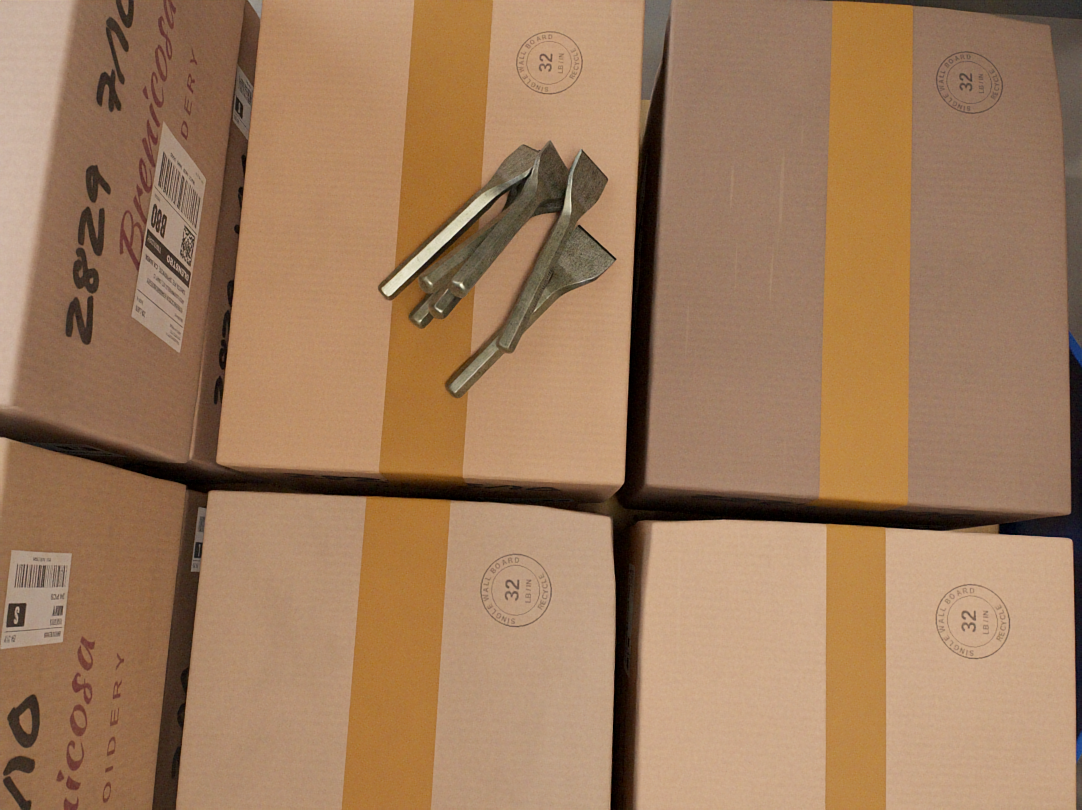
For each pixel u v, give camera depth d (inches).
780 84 37.11
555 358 35.68
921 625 33.94
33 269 24.34
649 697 33.75
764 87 37.11
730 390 35.35
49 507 25.70
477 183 36.79
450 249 36.42
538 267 34.97
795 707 33.63
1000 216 36.13
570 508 47.27
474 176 36.84
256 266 36.46
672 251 36.19
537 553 34.61
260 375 35.82
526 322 34.77
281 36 37.86
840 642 33.90
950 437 34.91
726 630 34.05
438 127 37.16
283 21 37.95
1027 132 36.60
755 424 35.14
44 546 25.51
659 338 35.69
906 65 37.09
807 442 34.99
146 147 29.95
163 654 33.75
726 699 33.71
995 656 33.72
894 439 34.93
